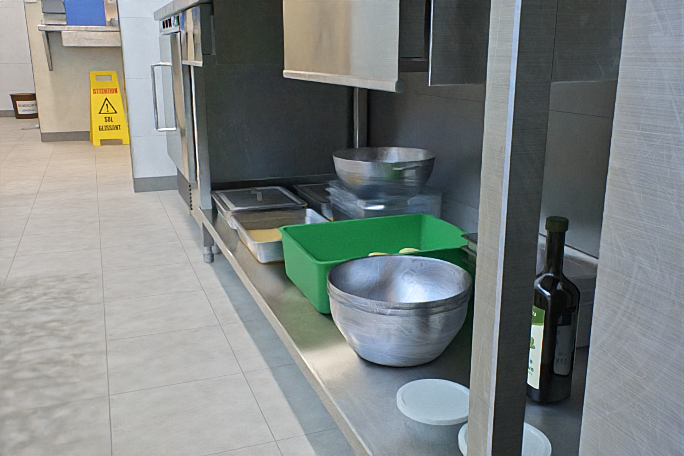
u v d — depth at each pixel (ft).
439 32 2.180
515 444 2.042
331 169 8.248
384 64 2.240
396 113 7.534
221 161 7.744
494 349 1.930
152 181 11.671
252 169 7.897
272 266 5.533
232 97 7.606
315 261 4.391
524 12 1.684
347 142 8.233
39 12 17.355
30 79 24.971
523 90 1.740
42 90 17.824
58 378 5.023
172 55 8.015
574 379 3.621
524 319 1.933
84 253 8.125
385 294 4.267
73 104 18.169
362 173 5.869
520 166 1.796
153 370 5.137
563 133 4.870
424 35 2.234
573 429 3.146
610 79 2.463
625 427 1.332
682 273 1.164
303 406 4.605
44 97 17.882
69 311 6.314
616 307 1.323
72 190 11.816
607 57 2.434
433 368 3.747
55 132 18.163
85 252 8.165
